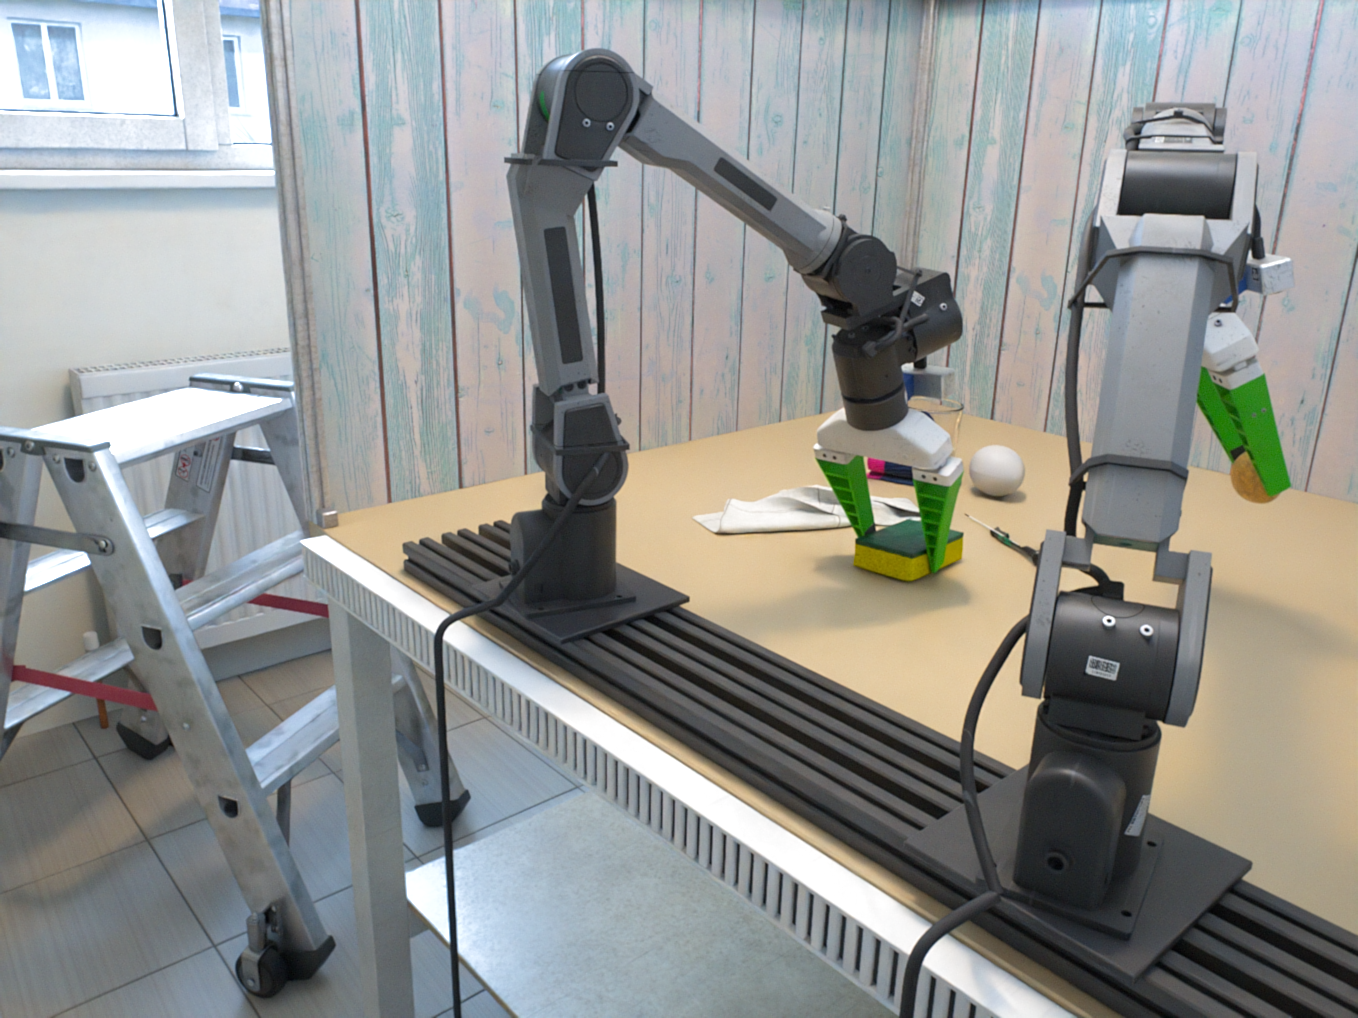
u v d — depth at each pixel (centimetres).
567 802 157.2
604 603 91.2
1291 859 66.5
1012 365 169.2
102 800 195.0
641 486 135.8
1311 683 88.9
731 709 76.4
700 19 139.4
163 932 163.2
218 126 218.9
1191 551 54.8
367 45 111.9
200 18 209.9
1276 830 69.3
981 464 133.0
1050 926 54.8
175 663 143.1
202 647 223.9
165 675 144.3
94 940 161.2
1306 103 131.8
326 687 237.0
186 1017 147.6
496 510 125.6
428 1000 151.6
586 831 150.6
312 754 159.3
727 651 85.3
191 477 184.0
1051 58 155.0
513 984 123.0
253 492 222.9
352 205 115.1
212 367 211.0
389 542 114.8
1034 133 159.1
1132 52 146.3
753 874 67.3
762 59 148.1
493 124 123.7
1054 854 54.8
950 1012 57.3
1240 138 138.2
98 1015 147.6
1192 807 71.5
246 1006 149.7
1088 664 54.6
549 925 132.4
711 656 84.2
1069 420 62.5
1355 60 127.2
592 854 145.8
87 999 150.2
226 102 218.8
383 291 119.9
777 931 132.3
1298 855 66.9
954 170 170.4
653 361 148.8
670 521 123.4
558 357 84.8
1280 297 138.2
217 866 178.2
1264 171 136.8
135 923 164.9
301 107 109.1
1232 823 69.9
